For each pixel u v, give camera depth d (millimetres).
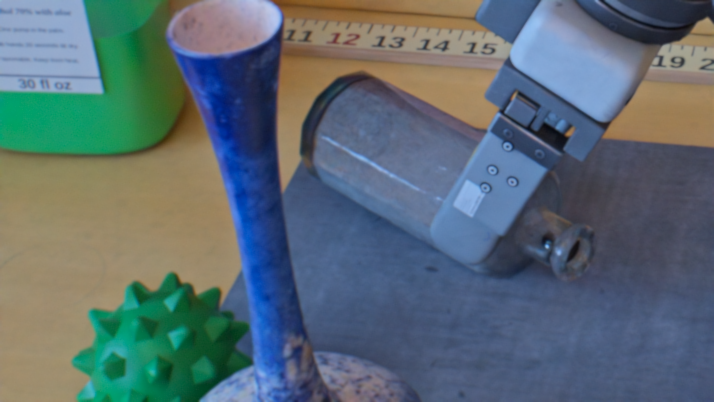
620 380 733
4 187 857
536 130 701
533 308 772
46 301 785
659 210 829
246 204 552
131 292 686
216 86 519
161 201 845
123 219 834
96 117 859
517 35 720
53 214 838
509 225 728
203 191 851
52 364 750
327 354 651
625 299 776
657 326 761
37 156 878
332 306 776
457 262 800
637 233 815
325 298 780
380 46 946
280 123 898
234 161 541
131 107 859
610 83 679
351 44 948
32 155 879
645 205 832
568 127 797
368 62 944
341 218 828
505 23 719
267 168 547
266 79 526
